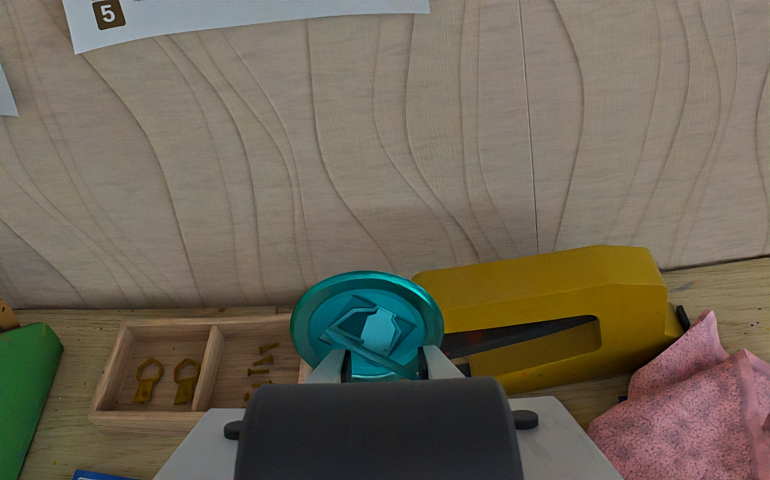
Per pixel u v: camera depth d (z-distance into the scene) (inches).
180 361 19.27
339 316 9.63
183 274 20.52
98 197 18.78
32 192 18.90
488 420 3.19
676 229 18.27
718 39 14.76
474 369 16.51
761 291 17.69
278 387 3.59
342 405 3.35
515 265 15.20
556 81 15.63
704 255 18.87
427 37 15.15
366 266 19.70
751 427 13.45
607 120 16.19
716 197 17.52
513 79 15.66
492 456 3.01
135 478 16.43
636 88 15.62
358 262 19.61
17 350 18.01
